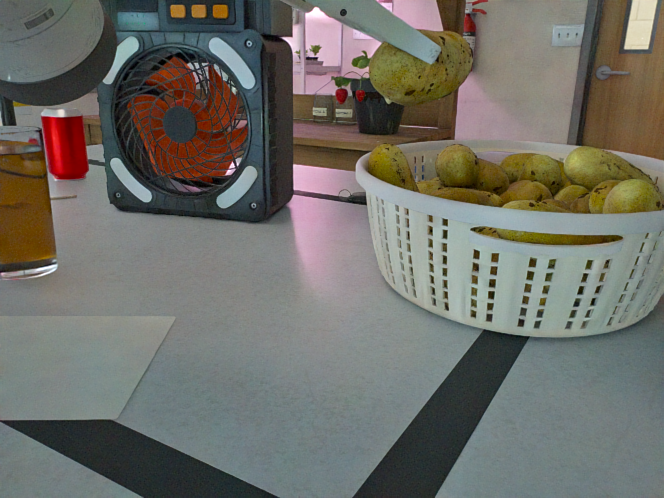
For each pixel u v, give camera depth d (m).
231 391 0.379
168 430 0.338
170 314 0.493
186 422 0.346
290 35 0.798
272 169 0.770
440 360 0.423
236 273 0.592
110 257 0.634
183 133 0.765
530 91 3.499
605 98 3.415
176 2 0.727
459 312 0.468
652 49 3.241
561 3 3.303
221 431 0.338
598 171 0.566
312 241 0.704
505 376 0.403
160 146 0.784
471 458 0.318
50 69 0.386
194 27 0.733
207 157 0.789
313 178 1.098
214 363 0.414
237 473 0.304
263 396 0.374
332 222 0.791
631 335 0.470
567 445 0.331
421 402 0.370
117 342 0.442
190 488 0.293
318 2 0.298
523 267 0.415
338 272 0.600
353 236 0.728
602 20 3.324
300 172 1.157
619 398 0.380
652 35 3.225
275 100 0.762
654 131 3.336
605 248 0.399
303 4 0.387
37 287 0.548
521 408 0.366
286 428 0.341
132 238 0.704
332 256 0.650
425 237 0.454
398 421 0.350
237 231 0.741
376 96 1.566
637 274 0.427
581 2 3.254
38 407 0.358
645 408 0.369
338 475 0.303
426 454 0.320
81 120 1.021
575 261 0.405
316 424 0.346
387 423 0.348
